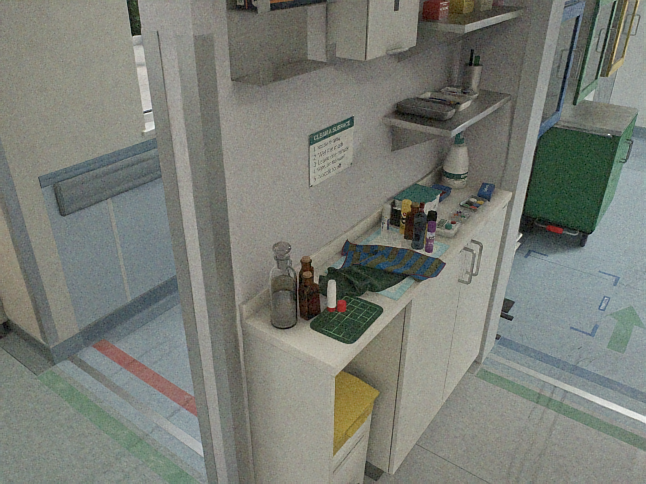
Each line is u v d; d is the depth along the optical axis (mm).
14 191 2132
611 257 3404
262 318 1401
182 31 1023
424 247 1717
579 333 2754
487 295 2296
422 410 1997
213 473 1721
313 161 1451
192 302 1383
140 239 2728
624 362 2567
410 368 1730
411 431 1961
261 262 1401
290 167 1382
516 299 3008
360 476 1884
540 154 3393
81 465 2053
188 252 1307
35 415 2264
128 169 2519
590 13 2913
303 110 1356
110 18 2247
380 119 1690
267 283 1452
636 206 4046
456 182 2095
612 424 2239
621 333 2753
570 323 2825
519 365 2545
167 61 1081
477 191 2095
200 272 1310
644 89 5238
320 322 1384
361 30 1273
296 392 1380
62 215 2316
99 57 2259
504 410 2307
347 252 1659
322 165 1492
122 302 2752
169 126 1156
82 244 2460
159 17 1045
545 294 3051
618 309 2931
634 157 4940
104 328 2704
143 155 2565
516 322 2830
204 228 1226
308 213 1514
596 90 4647
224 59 1093
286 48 1231
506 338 2717
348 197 1671
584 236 3459
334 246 1657
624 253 3448
